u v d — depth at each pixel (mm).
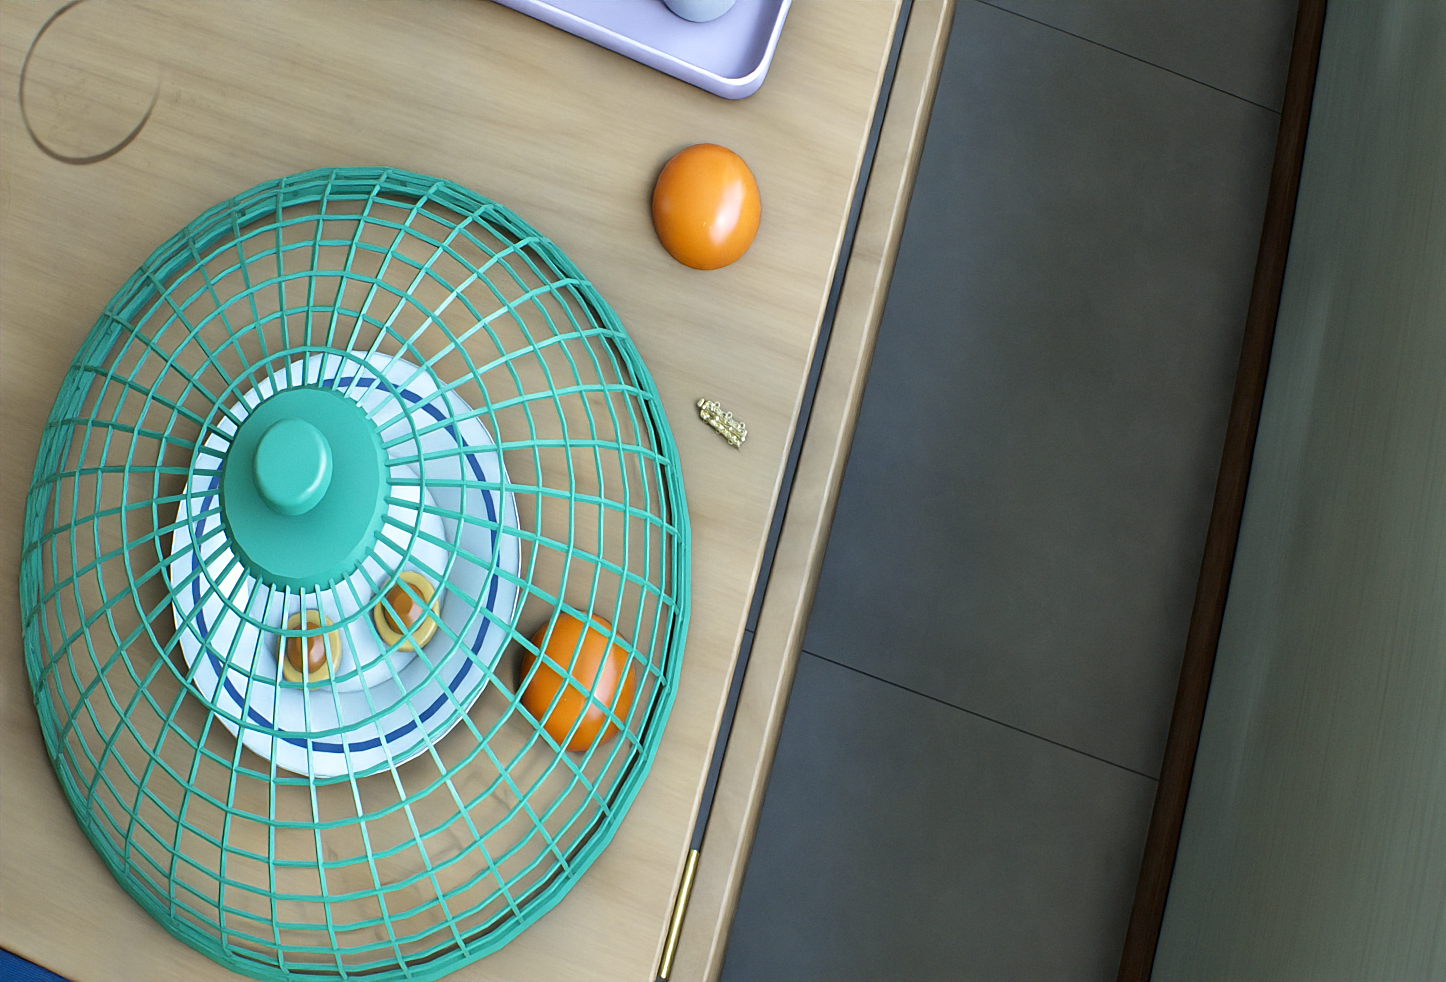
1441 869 961
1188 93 1974
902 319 1910
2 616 1060
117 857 1025
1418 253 1311
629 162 1129
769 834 1787
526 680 955
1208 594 1775
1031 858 1783
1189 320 1913
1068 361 1901
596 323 1105
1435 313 1231
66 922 1019
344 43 1147
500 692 1053
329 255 1114
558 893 1020
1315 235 1706
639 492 1081
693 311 1107
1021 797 1797
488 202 1070
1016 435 1882
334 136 1132
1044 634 1835
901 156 1159
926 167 1949
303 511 913
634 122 1135
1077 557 1853
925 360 1900
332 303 1107
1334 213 1641
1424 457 1184
